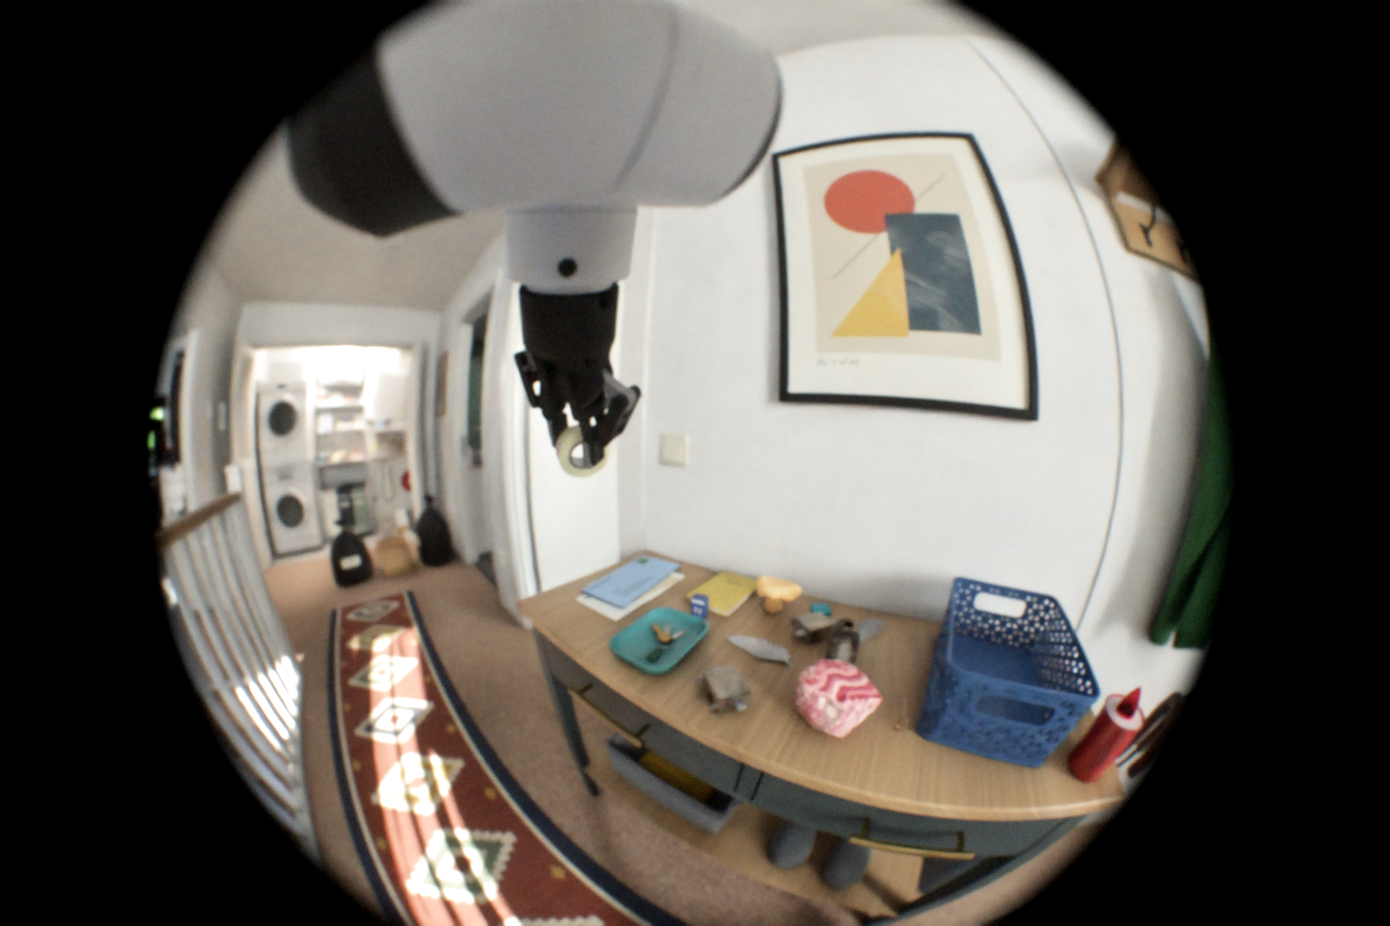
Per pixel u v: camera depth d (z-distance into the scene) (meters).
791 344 0.561
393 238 0.984
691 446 0.734
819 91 0.373
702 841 0.397
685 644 0.432
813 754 0.230
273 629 0.426
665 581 0.635
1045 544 0.319
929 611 0.457
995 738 0.149
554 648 0.479
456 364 1.910
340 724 0.449
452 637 1.263
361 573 1.457
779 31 0.272
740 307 0.622
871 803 0.163
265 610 0.411
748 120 0.059
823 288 0.506
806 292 0.526
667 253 0.713
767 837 0.396
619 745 0.610
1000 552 0.376
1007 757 0.131
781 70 0.395
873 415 0.501
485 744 0.710
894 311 0.439
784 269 0.532
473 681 1.010
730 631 0.475
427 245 1.268
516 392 1.331
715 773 0.295
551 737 0.834
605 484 1.849
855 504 0.536
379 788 0.326
